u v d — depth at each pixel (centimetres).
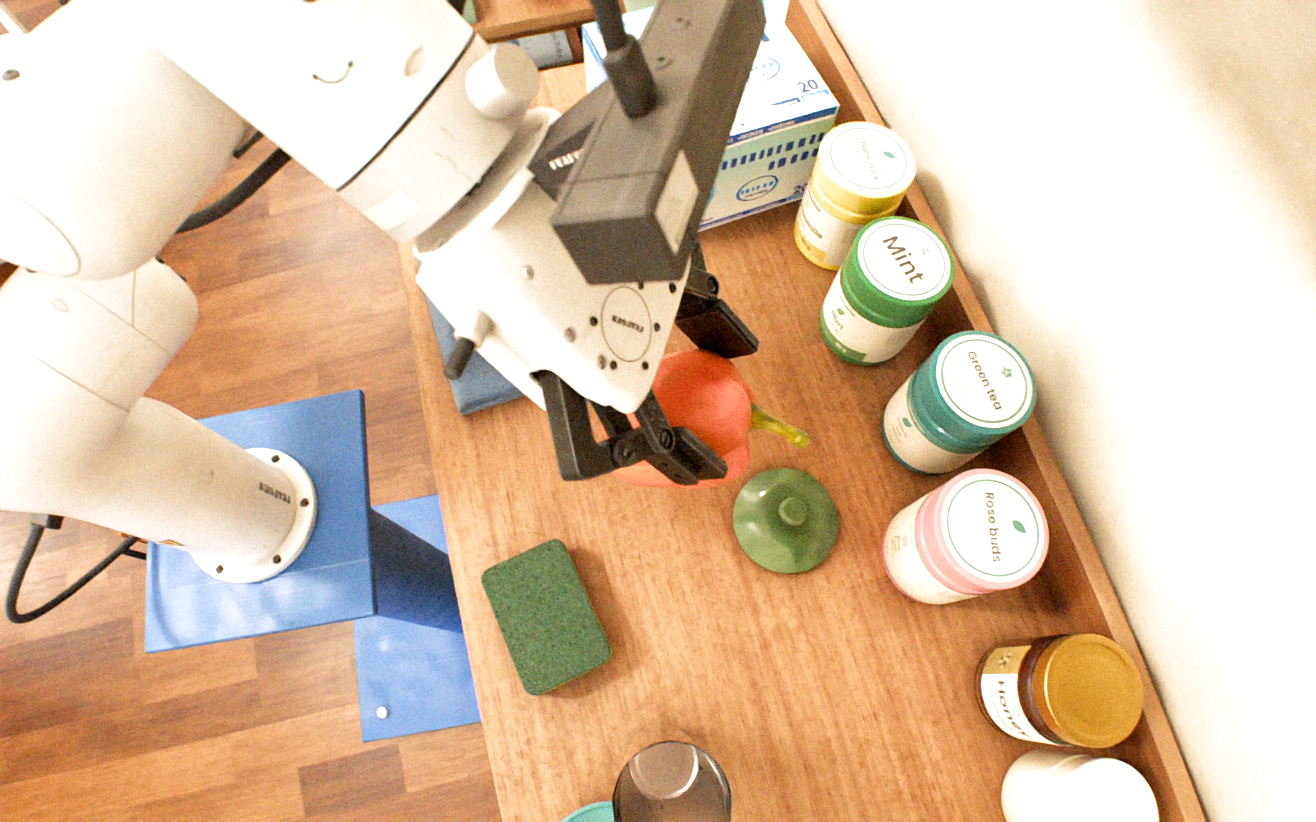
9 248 19.5
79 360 33.1
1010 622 49.4
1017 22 42.4
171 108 20.4
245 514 51.3
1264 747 36.0
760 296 59.0
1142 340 39.7
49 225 18.5
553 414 26.9
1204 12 29.7
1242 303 32.3
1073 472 49.1
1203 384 36.0
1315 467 30.2
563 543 48.3
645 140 16.8
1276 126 28.0
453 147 20.7
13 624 132.6
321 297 161.3
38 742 124.5
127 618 134.0
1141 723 42.9
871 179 50.5
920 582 45.7
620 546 51.3
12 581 39.4
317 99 18.8
